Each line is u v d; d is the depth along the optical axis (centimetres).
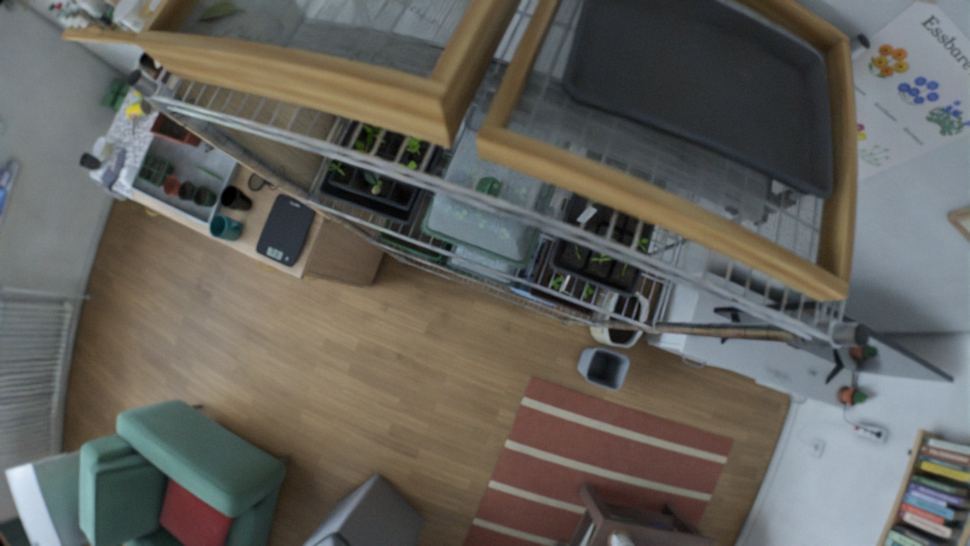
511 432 177.9
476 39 25.8
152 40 25.2
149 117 118.8
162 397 176.3
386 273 187.2
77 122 142.5
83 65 130.5
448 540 170.5
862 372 125.3
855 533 101.5
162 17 26.4
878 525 92.4
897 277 84.5
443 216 75.8
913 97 35.7
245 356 180.8
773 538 146.1
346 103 29.0
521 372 182.1
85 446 97.6
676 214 27.5
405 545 140.5
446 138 30.0
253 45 24.8
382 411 178.8
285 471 157.7
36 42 93.6
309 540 128.8
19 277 127.0
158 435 122.4
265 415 177.1
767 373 138.4
